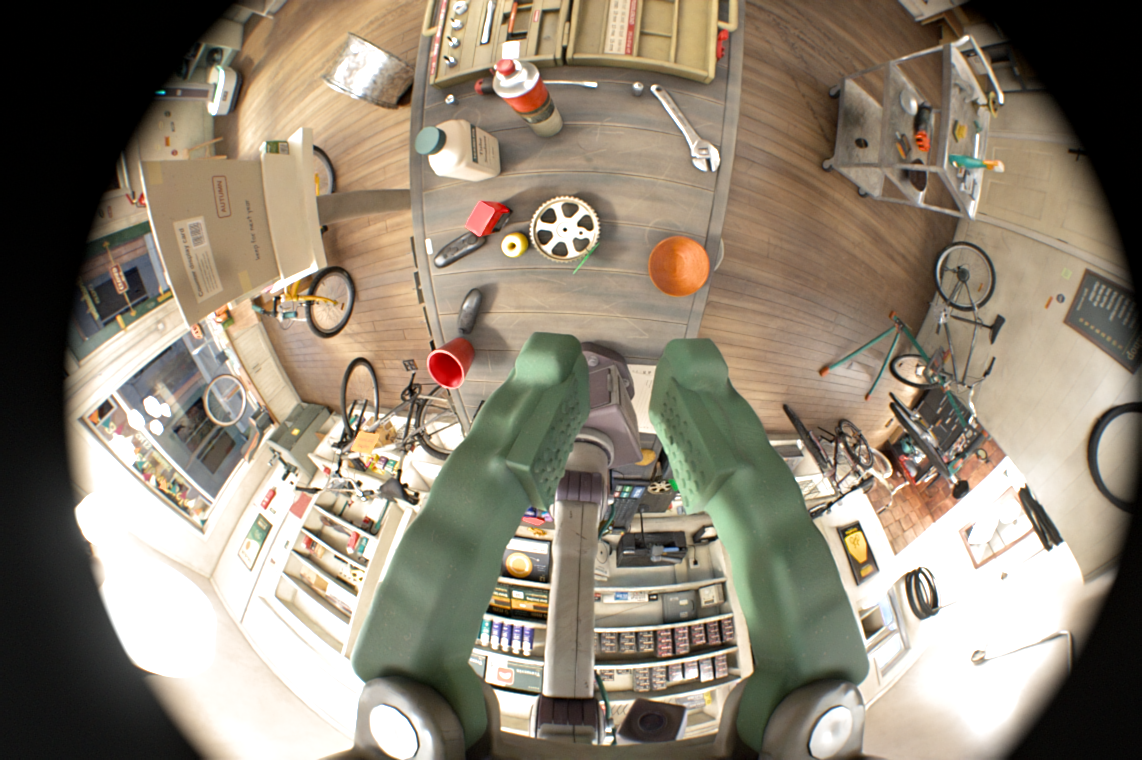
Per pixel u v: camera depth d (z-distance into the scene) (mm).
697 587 1423
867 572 1216
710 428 52
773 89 460
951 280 690
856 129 384
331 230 841
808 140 616
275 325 1163
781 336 1468
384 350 1530
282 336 1269
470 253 439
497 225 407
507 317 541
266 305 567
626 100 246
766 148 727
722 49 127
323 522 1194
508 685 740
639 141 304
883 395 1785
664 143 303
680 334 568
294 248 159
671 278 473
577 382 66
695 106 242
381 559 1192
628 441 476
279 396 1481
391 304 1299
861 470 1737
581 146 312
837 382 1699
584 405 75
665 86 219
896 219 711
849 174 591
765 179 850
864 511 1779
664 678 842
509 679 772
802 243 1046
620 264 469
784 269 1173
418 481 1653
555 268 476
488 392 682
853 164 480
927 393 1651
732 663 935
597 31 129
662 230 421
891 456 2445
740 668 819
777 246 1090
